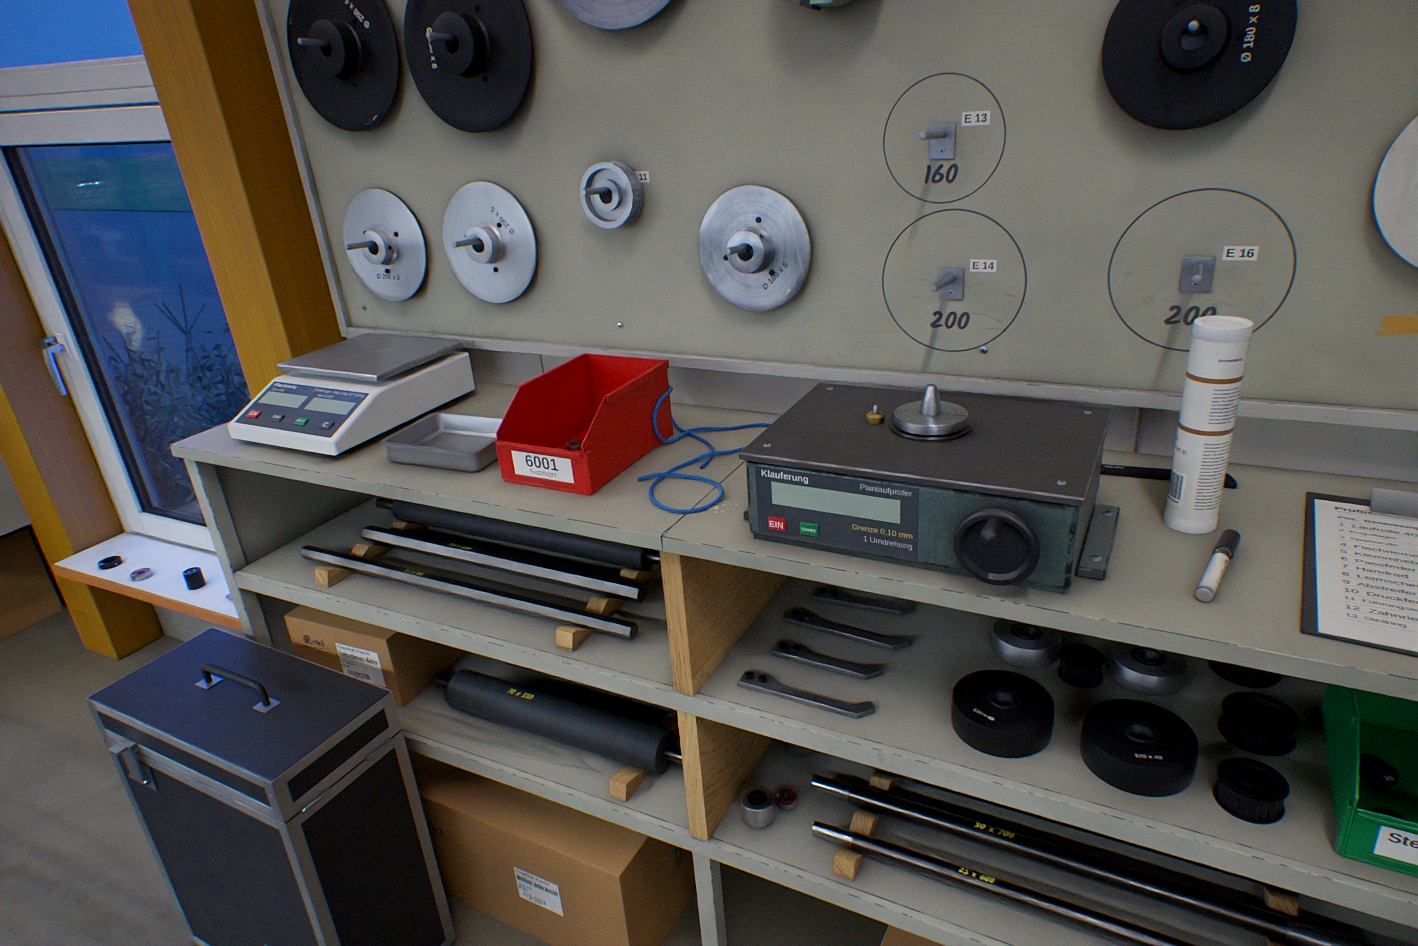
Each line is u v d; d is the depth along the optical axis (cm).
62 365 241.1
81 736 235.0
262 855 141.4
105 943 176.6
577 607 142.7
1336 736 99.0
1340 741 96.9
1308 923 113.3
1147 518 105.0
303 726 139.8
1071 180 109.3
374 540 164.9
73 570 242.1
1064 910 113.4
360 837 145.5
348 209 165.0
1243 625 85.1
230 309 176.9
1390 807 95.7
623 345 149.7
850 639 129.6
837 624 133.2
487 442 141.8
